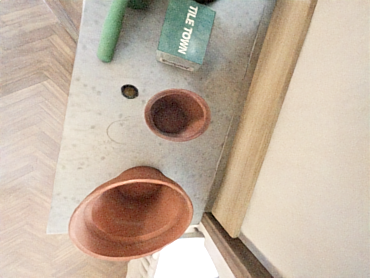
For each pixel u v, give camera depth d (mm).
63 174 247
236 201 278
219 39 280
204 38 238
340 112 181
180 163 306
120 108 253
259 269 208
